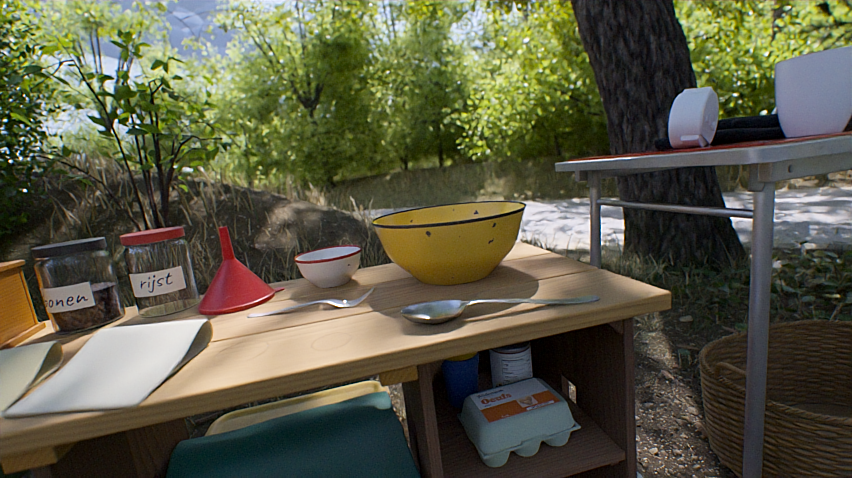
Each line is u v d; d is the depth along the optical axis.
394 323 0.463
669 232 1.878
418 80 8.447
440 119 9.096
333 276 0.629
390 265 0.759
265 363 0.398
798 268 1.769
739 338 0.941
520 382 0.629
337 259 0.619
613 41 1.951
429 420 0.477
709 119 0.587
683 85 1.836
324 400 0.759
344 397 0.761
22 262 0.592
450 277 0.566
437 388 0.766
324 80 9.449
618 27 1.934
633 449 0.551
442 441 0.616
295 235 1.664
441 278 0.570
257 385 0.366
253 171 12.373
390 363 0.393
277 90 10.786
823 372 0.966
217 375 0.384
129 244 0.579
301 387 0.376
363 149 10.153
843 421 0.633
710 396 0.823
